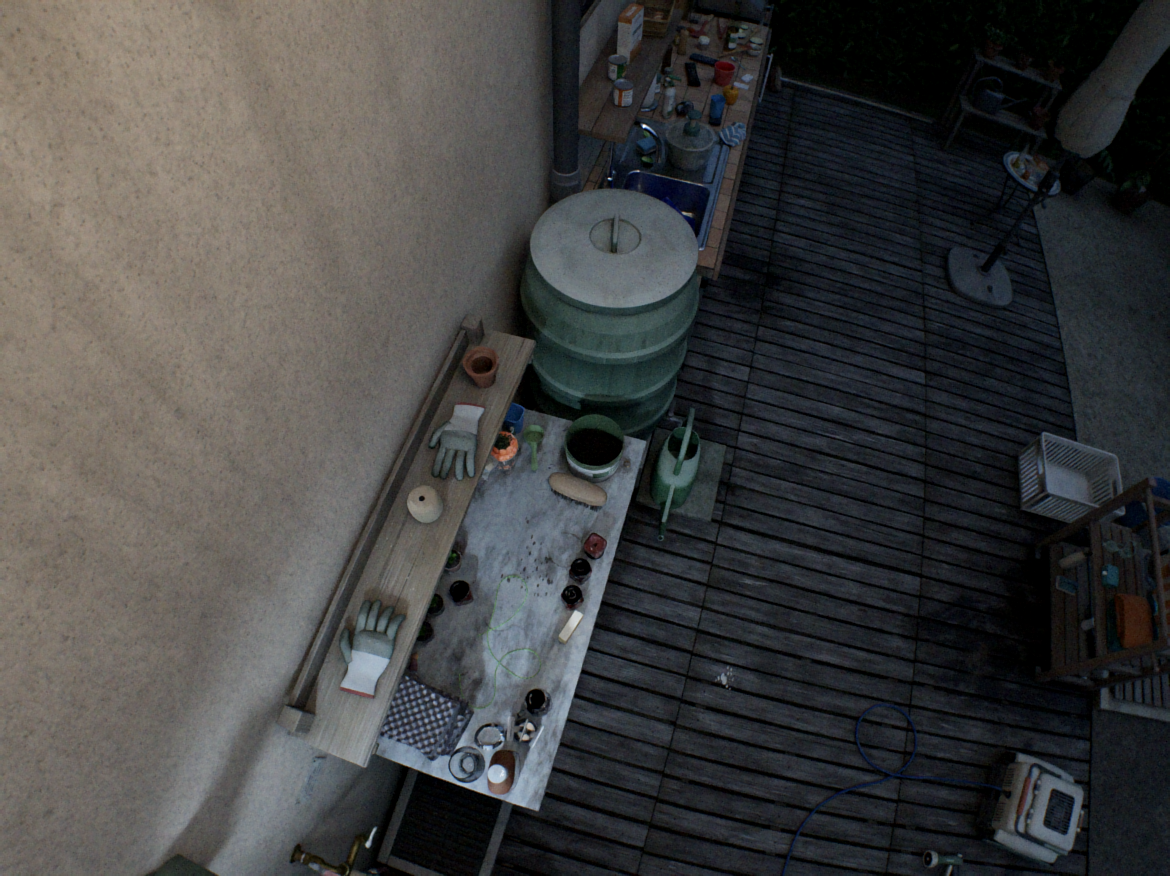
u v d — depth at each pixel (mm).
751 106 2871
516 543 1795
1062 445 2795
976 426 3056
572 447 1888
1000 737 2289
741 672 2437
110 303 571
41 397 511
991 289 3468
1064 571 2538
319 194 888
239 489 887
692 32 3219
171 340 677
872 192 3951
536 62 1620
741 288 3452
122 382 616
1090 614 2437
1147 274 3791
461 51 1181
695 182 2544
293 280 890
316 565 1190
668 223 1766
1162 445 3052
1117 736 2267
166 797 814
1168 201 4320
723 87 2944
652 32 2303
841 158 4121
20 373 481
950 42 4240
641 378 1908
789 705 2374
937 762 2248
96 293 549
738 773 2241
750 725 2333
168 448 716
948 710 2353
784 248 3630
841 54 4665
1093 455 2778
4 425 474
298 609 1154
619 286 1640
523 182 1828
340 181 931
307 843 1408
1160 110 3929
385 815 2078
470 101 1301
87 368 562
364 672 1206
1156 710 2282
